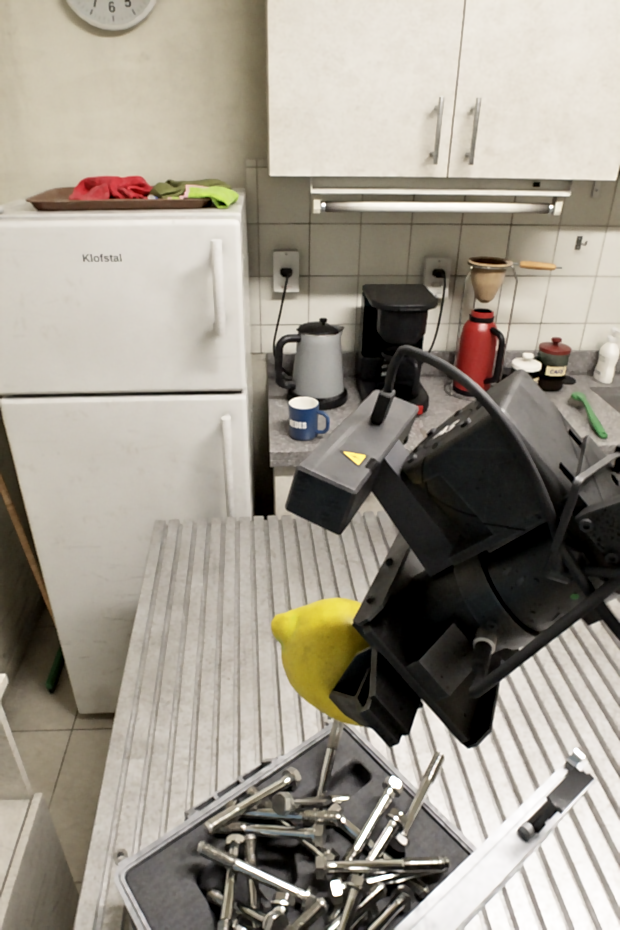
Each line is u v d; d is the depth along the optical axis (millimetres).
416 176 1449
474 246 1861
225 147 1697
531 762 857
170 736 900
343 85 1349
